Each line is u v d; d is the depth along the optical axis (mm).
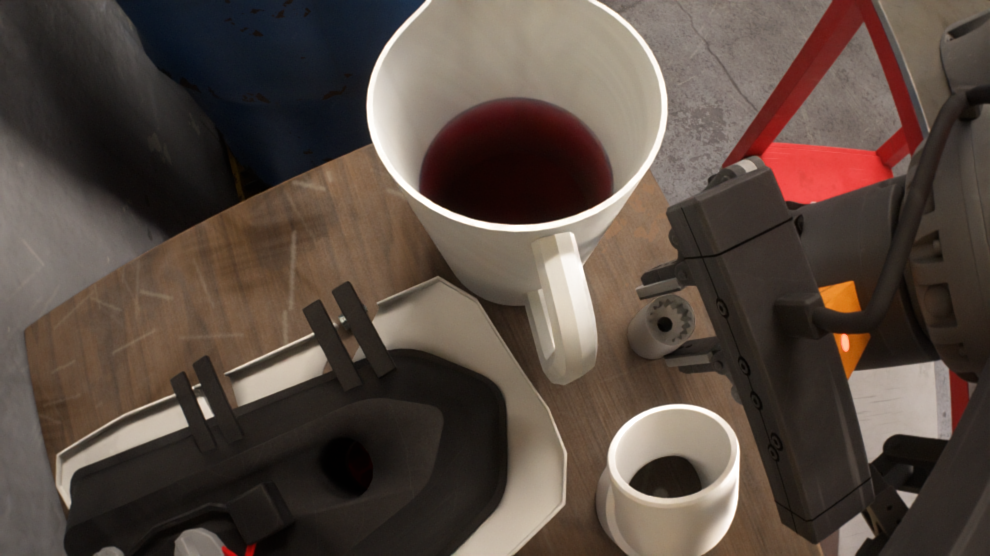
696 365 325
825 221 212
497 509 297
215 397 283
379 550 256
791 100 885
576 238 231
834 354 173
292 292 369
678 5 1432
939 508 93
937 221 151
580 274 213
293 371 326
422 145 293
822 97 1372
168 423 321
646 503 242
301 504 251
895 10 553
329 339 286
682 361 328
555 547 333
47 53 491
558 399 354
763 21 1427
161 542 248
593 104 285
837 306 182
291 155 683
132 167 705
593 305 366
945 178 149
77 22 581
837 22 672
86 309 366
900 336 184
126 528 250
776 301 169
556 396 354
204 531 245
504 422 305
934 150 120
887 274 124
